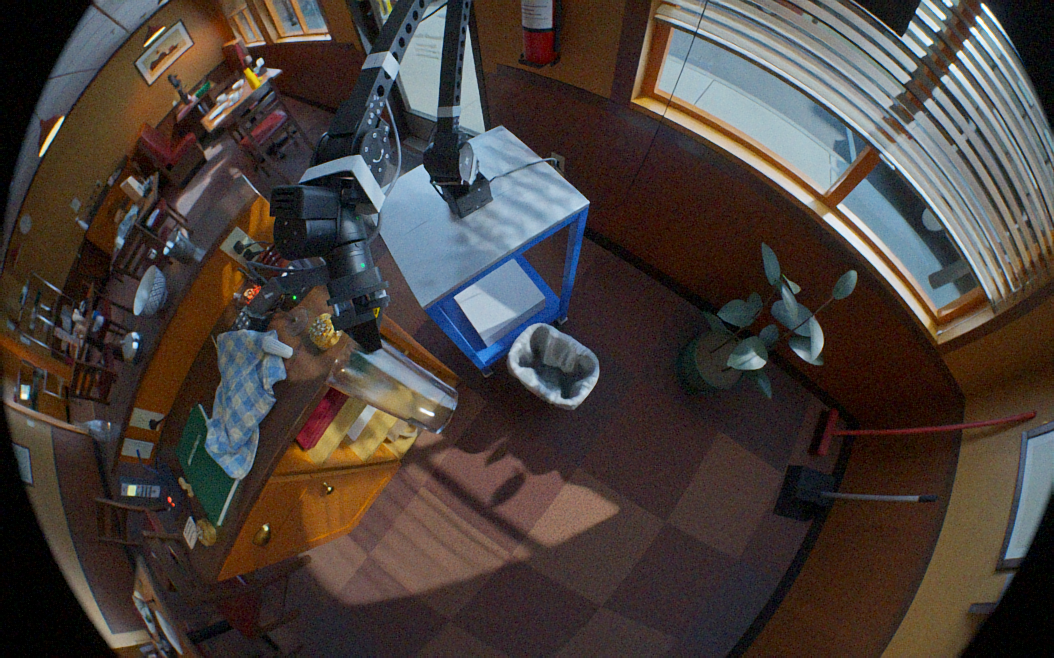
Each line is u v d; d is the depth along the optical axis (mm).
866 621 354
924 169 349
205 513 390
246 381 476
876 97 352
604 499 1223
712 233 1109
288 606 906
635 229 1398
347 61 1481
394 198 717
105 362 907
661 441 1310
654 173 1071
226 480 416
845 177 622
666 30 656
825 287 881
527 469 1278
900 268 635
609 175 1225
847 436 1211
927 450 600
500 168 745
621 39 698
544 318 1297
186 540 343
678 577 1060
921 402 730
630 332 1502
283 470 538
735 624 910
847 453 1138
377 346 321
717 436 1305
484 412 1370
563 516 1199
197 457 424
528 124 1244
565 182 725
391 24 274
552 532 1172
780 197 783
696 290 1445
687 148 889
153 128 1662
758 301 1012
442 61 443
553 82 976
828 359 1102
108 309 1141
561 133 1184
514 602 1041
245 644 676
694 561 1085
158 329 376
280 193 241
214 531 374
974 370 409
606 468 1274
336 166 263
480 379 1425
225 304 583
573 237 822
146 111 1411
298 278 295
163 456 422
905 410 840
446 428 1342
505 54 969
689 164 937
